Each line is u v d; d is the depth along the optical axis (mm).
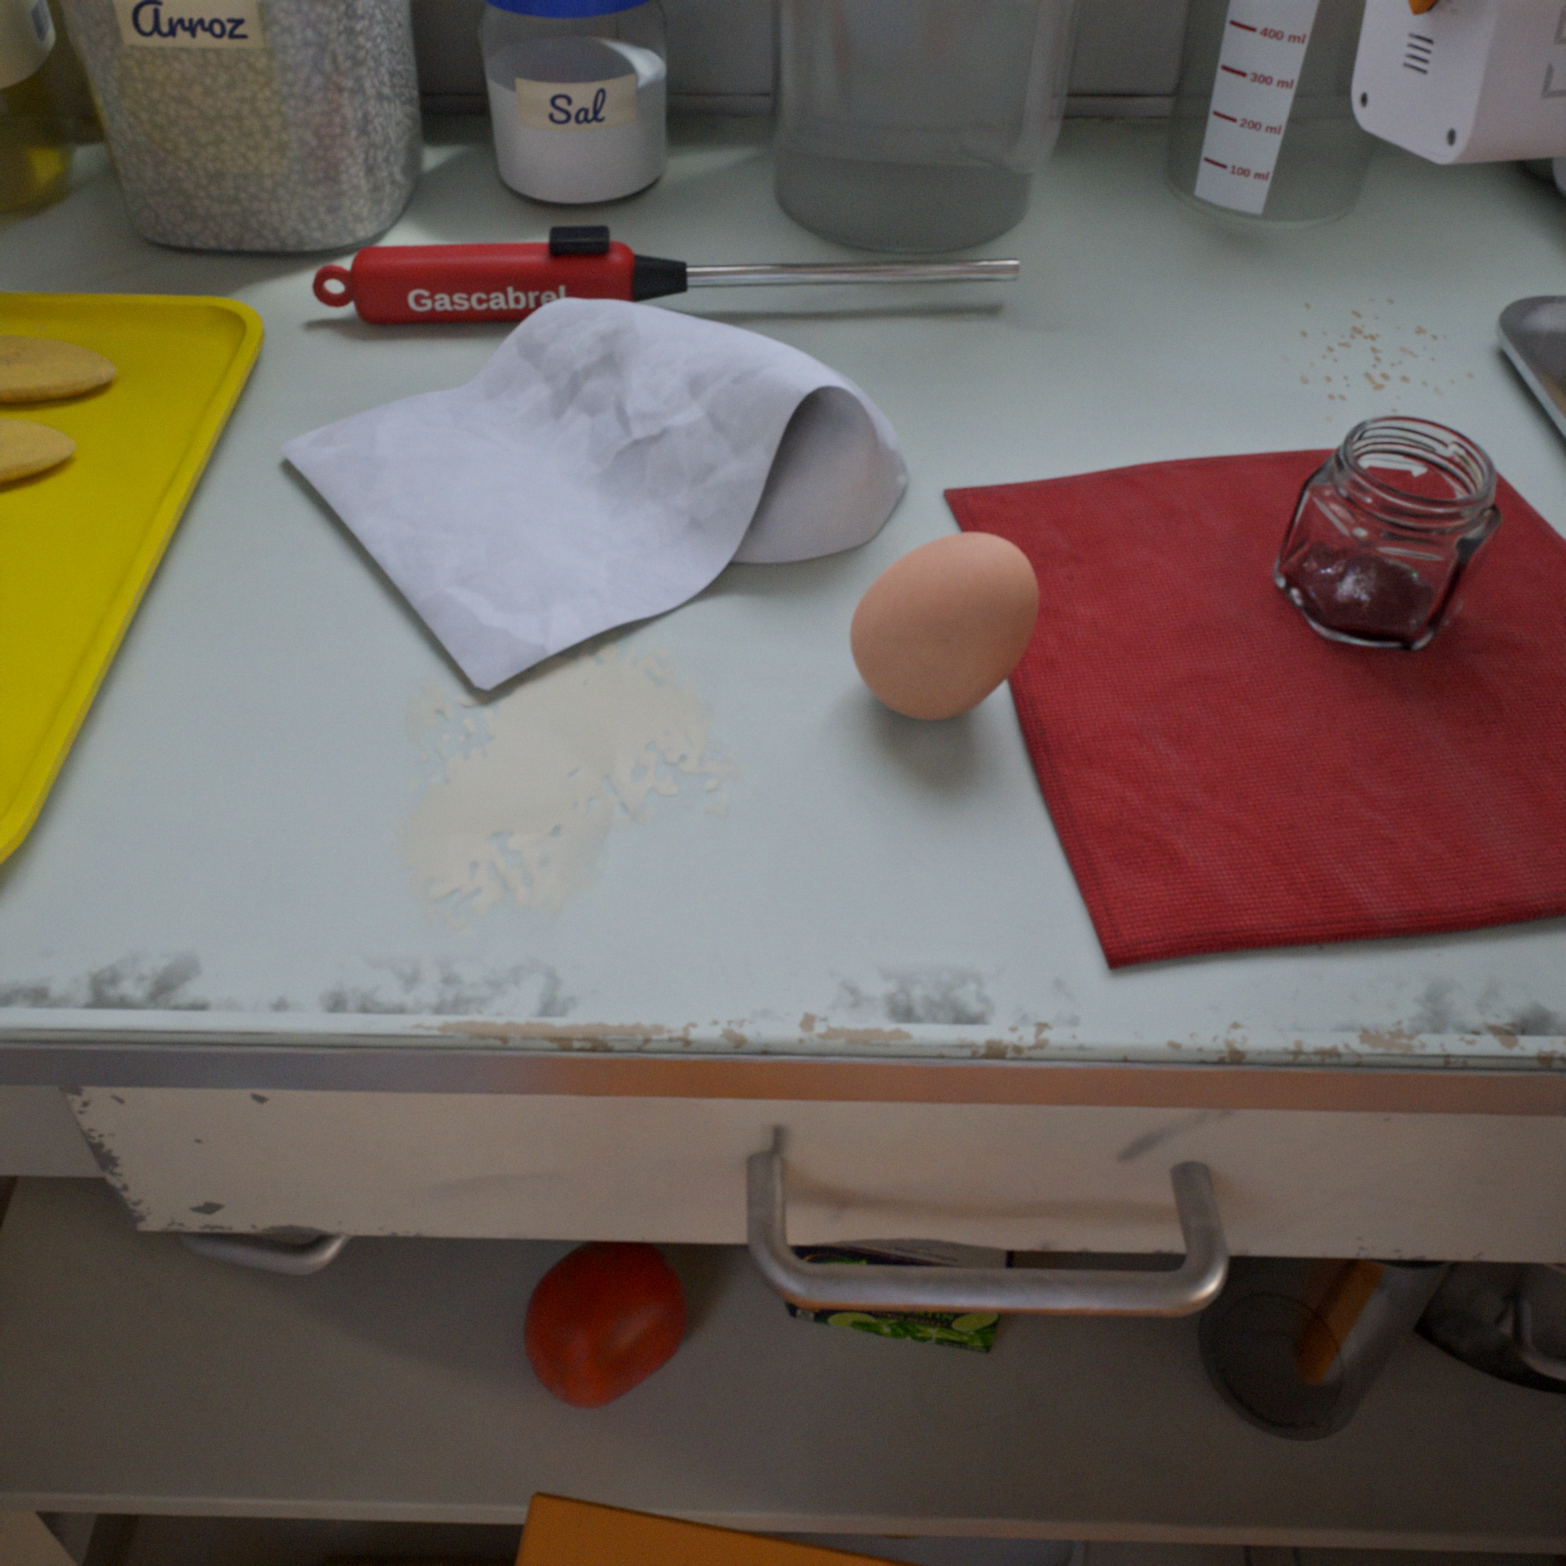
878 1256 614
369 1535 864
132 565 455
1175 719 419
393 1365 653
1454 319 570
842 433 457
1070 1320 664
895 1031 351
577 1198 422
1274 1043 348
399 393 541
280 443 520
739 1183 414
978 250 611
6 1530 711
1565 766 405
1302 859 381
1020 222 627
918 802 401
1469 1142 390
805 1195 418
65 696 416
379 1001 358
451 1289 676
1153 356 554
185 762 413
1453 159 406
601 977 362
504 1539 861
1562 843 385
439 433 504
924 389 540
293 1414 639
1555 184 647
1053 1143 396
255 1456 627
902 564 404
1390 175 655
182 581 468
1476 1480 617
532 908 377
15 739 415
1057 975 361
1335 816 391
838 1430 632
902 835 393
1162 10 673
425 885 382
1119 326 569
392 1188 421
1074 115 706
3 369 533
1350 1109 356
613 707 427
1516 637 441
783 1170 403
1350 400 532
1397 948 366
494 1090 360
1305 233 619
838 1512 610
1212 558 468
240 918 375
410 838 393
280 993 360
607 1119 394
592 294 562
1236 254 607
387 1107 393
